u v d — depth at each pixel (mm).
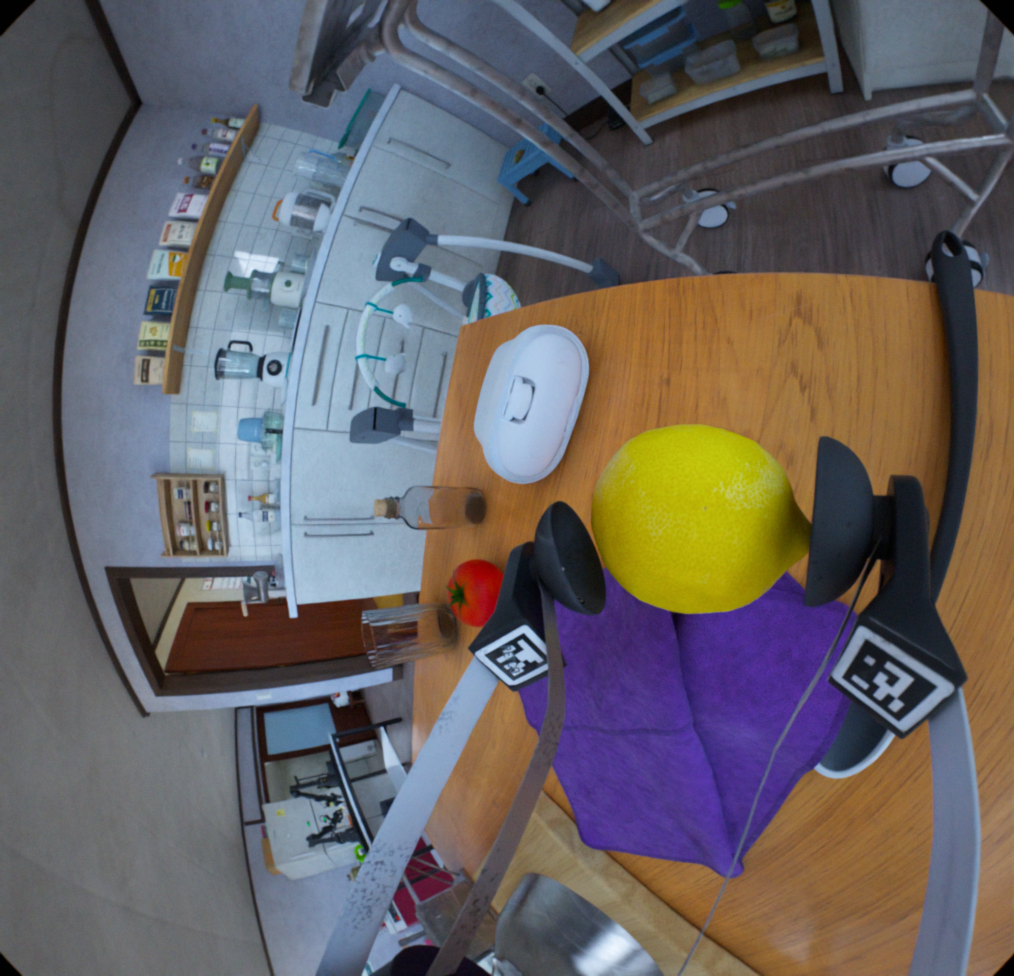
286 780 4423
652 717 127
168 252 653
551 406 178
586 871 135
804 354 95
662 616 128
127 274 601
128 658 939
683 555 66
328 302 933
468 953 188
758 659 101
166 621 1693
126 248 541
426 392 1302
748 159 410
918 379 54
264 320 1169
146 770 745
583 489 205
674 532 66
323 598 1253
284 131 745
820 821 57
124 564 924
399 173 856
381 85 612
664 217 434
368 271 975
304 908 1079
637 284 165
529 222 1160
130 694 902
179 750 1233
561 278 1019
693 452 69
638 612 143
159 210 569
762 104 300
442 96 713
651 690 126
